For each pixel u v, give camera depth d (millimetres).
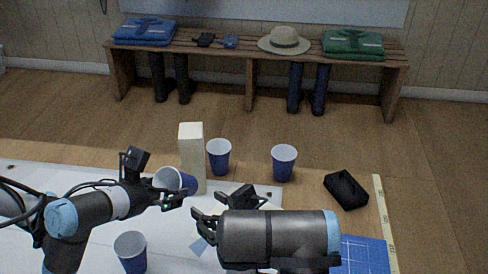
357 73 2726
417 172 2158
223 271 959
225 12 2585
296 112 2600
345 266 971
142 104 2681
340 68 2721
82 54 2941
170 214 1103
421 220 1888
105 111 2611
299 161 2224
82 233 663
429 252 1743
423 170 2171
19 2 2757
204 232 761
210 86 2879
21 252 999
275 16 2555
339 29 2459
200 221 788
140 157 748
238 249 547
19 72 3027
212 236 750
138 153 753
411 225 1864
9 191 677
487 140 2388
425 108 2665
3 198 669
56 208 631
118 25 2757
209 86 2879
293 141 2369
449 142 2371
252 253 550
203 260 983
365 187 1194
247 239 546
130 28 2493
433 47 2544
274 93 2807
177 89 2842
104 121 2520
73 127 2466
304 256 545
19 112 2594
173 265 972
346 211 1117
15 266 966
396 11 2432
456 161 2233
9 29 2899
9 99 2719
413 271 1667
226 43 2434
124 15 2706
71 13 2752
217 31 2632
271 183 1205
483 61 2554
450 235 1819
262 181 1212
